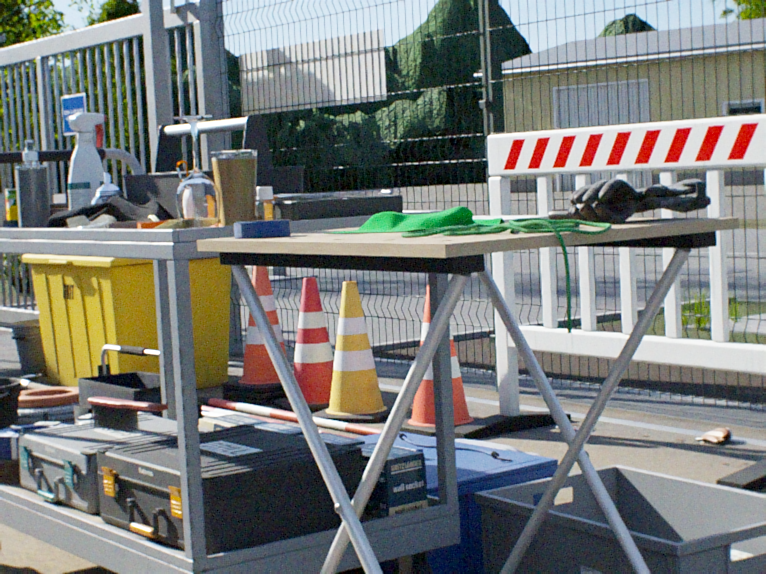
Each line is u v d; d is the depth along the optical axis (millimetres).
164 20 7416
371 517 2924
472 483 3191
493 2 5738
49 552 3667
